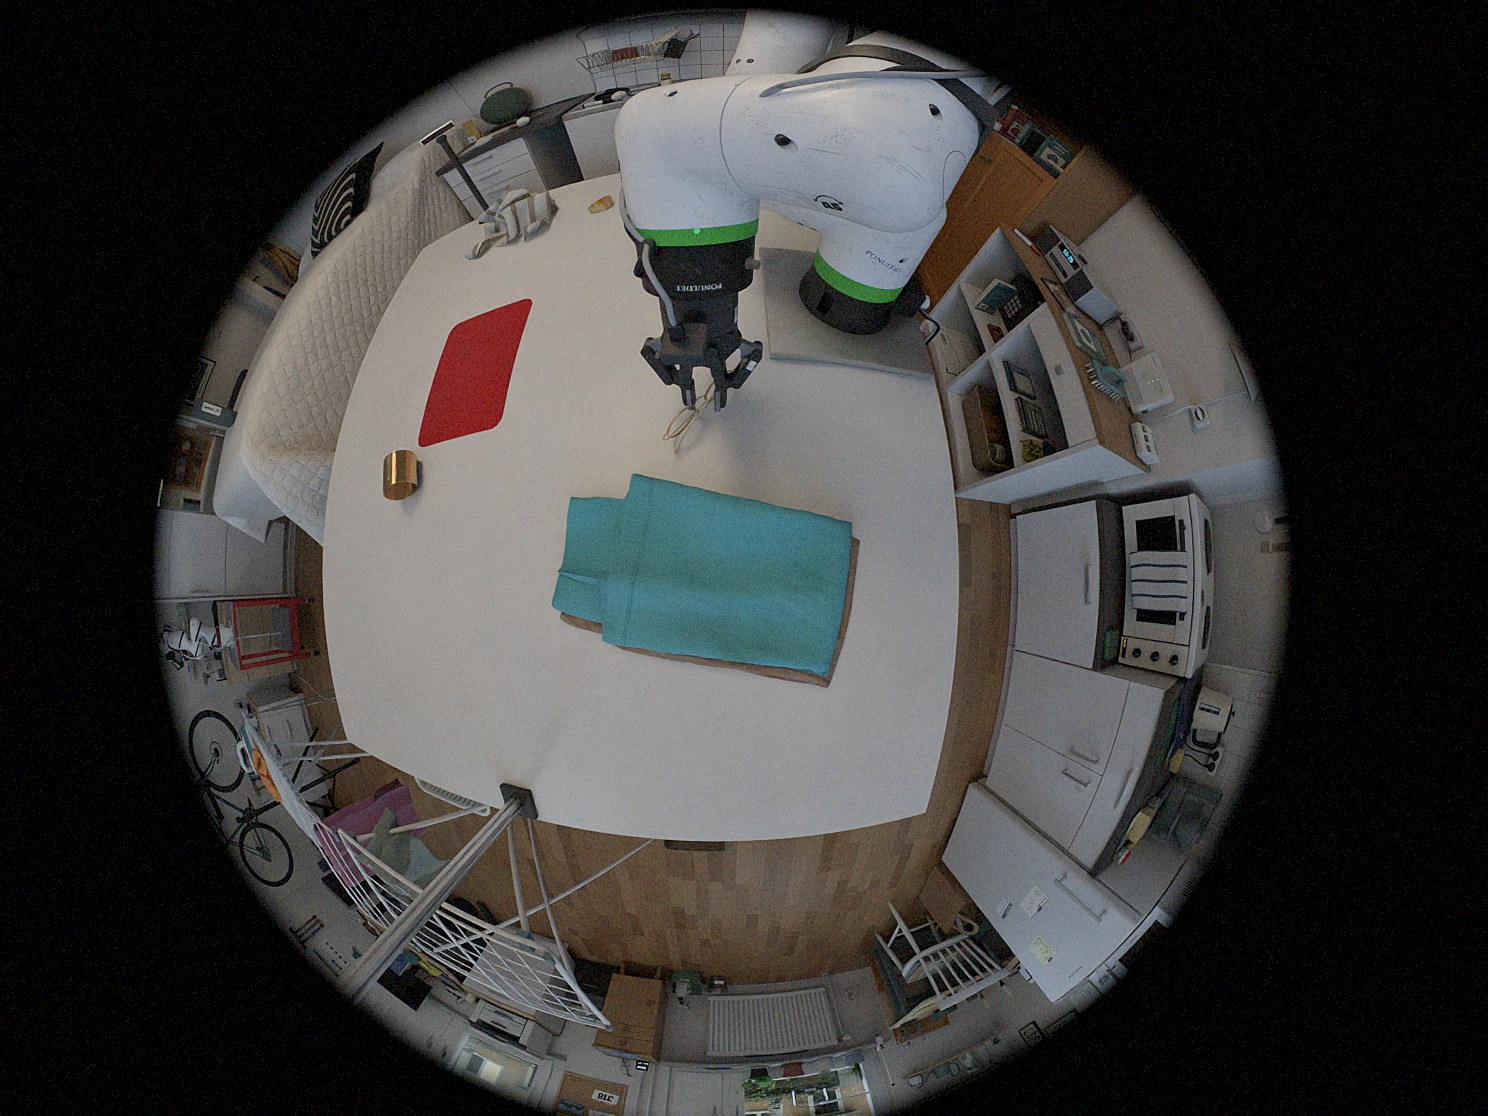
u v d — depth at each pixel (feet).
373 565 1.350
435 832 3.852
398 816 1.862
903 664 1.350
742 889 3.852
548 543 1.350
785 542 1.268
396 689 1.350
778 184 0.310
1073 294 1.269
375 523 1.350
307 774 1.516
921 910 3.852
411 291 1.350
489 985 0.821
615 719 1.350
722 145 0.245
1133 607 1.733
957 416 3.582
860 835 3.852
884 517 1.350
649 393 1.350
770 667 1.287
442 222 1.724
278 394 0.779
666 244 0.528
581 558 1.305
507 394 1.350
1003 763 3.263
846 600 1.280
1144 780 0.936
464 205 1.773
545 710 1.350
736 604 1.250
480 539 1.350
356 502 1.350
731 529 1.242
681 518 1.274
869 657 1.350
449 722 1.350
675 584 1.234
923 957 2.375
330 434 1.620
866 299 1.072
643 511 1.294
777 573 1.269
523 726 1.350
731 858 3.852
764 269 1.297
